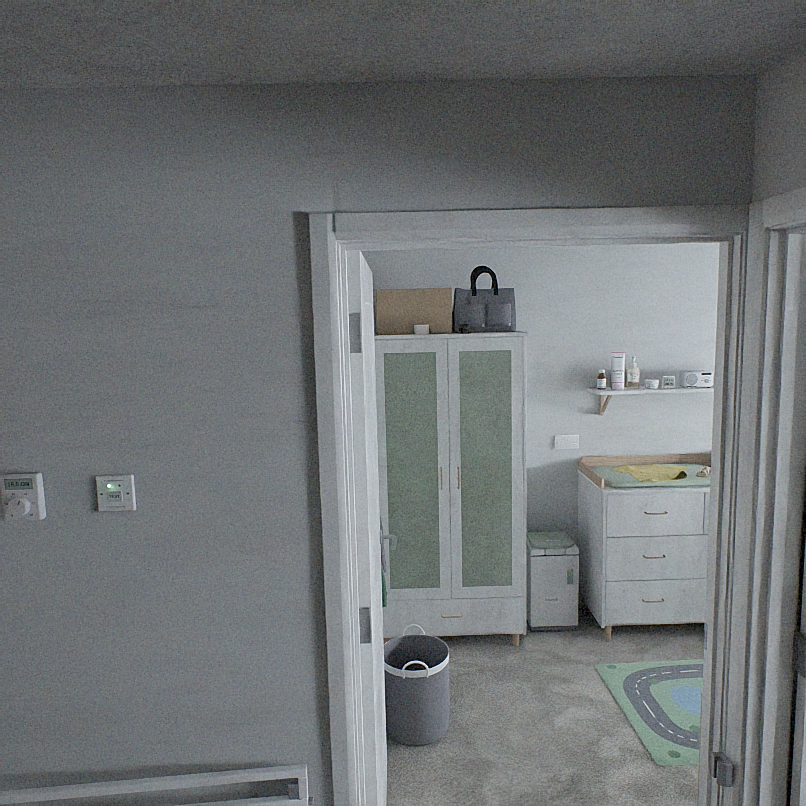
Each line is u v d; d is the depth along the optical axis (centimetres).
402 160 148.2
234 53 128.4
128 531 158.5
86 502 157.4
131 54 127.7
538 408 407.4
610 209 148.9
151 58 129.9
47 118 145.8
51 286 150.6
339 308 152.3
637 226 149.6
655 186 149.8
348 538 159.6
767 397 148.3
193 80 142.4
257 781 167.6
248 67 135.8
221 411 155.0
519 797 257.7
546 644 375.4
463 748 287.4
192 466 156.6
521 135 147.9
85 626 161.4
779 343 146.8
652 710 310.2
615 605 370.1
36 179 147.5
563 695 325.3
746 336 151.6
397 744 291.1
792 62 134.1
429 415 352.1
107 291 151.0
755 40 128.2
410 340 346.8
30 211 148.4
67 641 161.9
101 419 154.8
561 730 298.2
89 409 154.5
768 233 144.1
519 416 353.1
